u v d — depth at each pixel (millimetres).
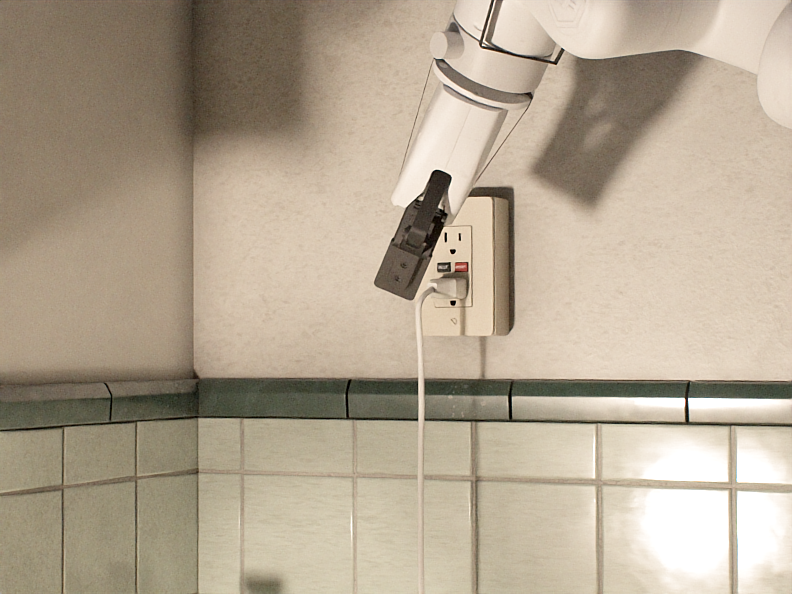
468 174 1422
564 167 1710
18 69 1616
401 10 1776
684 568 1649
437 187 1425
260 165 1831
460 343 1746
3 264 1594
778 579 1617
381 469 1764
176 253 1831
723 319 1650
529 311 1720
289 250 1817
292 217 1817
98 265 1716
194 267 1857
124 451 1731
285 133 1821
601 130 1696
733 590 1634
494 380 1725
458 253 1708
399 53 1776
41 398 1613
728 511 1635
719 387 1639
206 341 1850
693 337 1660
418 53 1768
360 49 1792
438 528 1741
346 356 1791
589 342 1697
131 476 1742
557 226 1711
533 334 1718
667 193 1671
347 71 1797
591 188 1699
